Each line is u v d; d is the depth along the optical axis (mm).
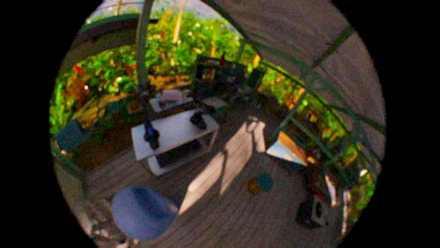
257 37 1563
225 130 2490
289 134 2225
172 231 736
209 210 1127
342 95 858
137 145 807
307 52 917
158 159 1262
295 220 1007
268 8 470
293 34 731
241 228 962
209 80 1680
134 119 2001
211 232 864
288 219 1052
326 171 1509
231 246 705
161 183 1218
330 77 897
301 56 1216
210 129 1278
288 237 722
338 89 887
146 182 1132
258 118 3437
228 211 1165
